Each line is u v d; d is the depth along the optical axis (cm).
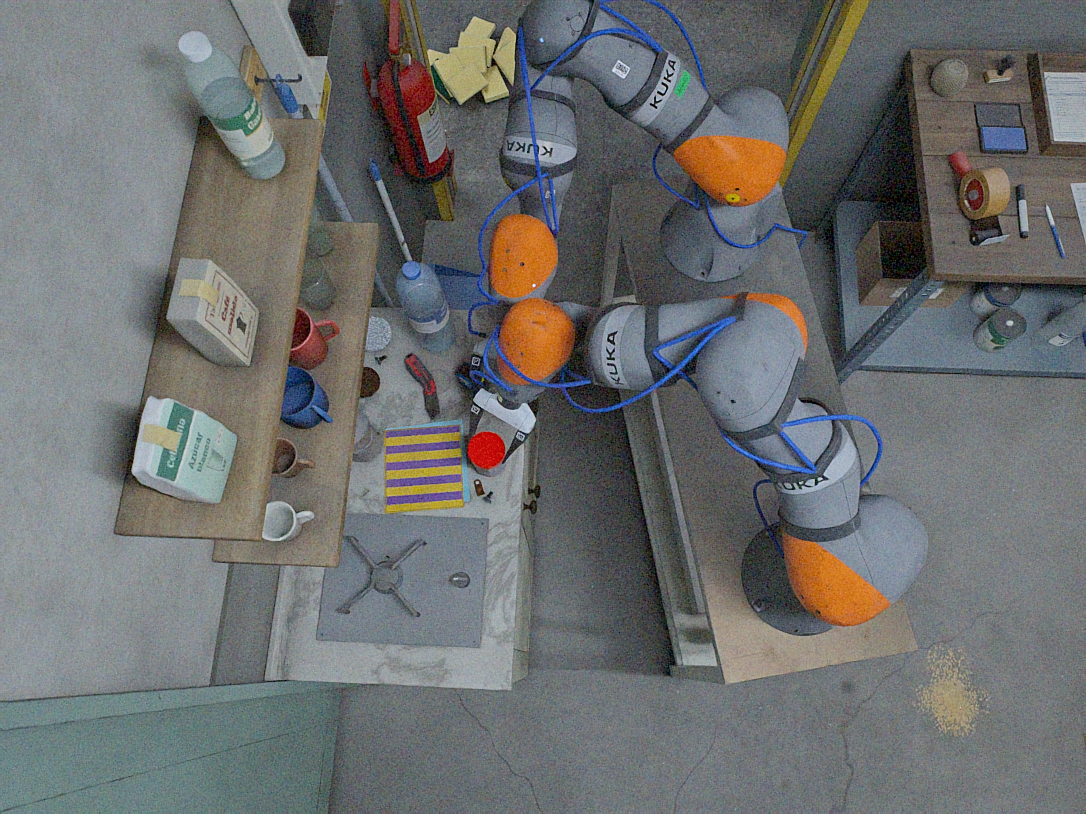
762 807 225.7
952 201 183.4
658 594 243.9
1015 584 243.0
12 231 76.9
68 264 85.5
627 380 119.6
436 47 307.5
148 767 126.4
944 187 184.6
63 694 87.3
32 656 82.1
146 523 95.9
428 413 168.0
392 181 231.9
